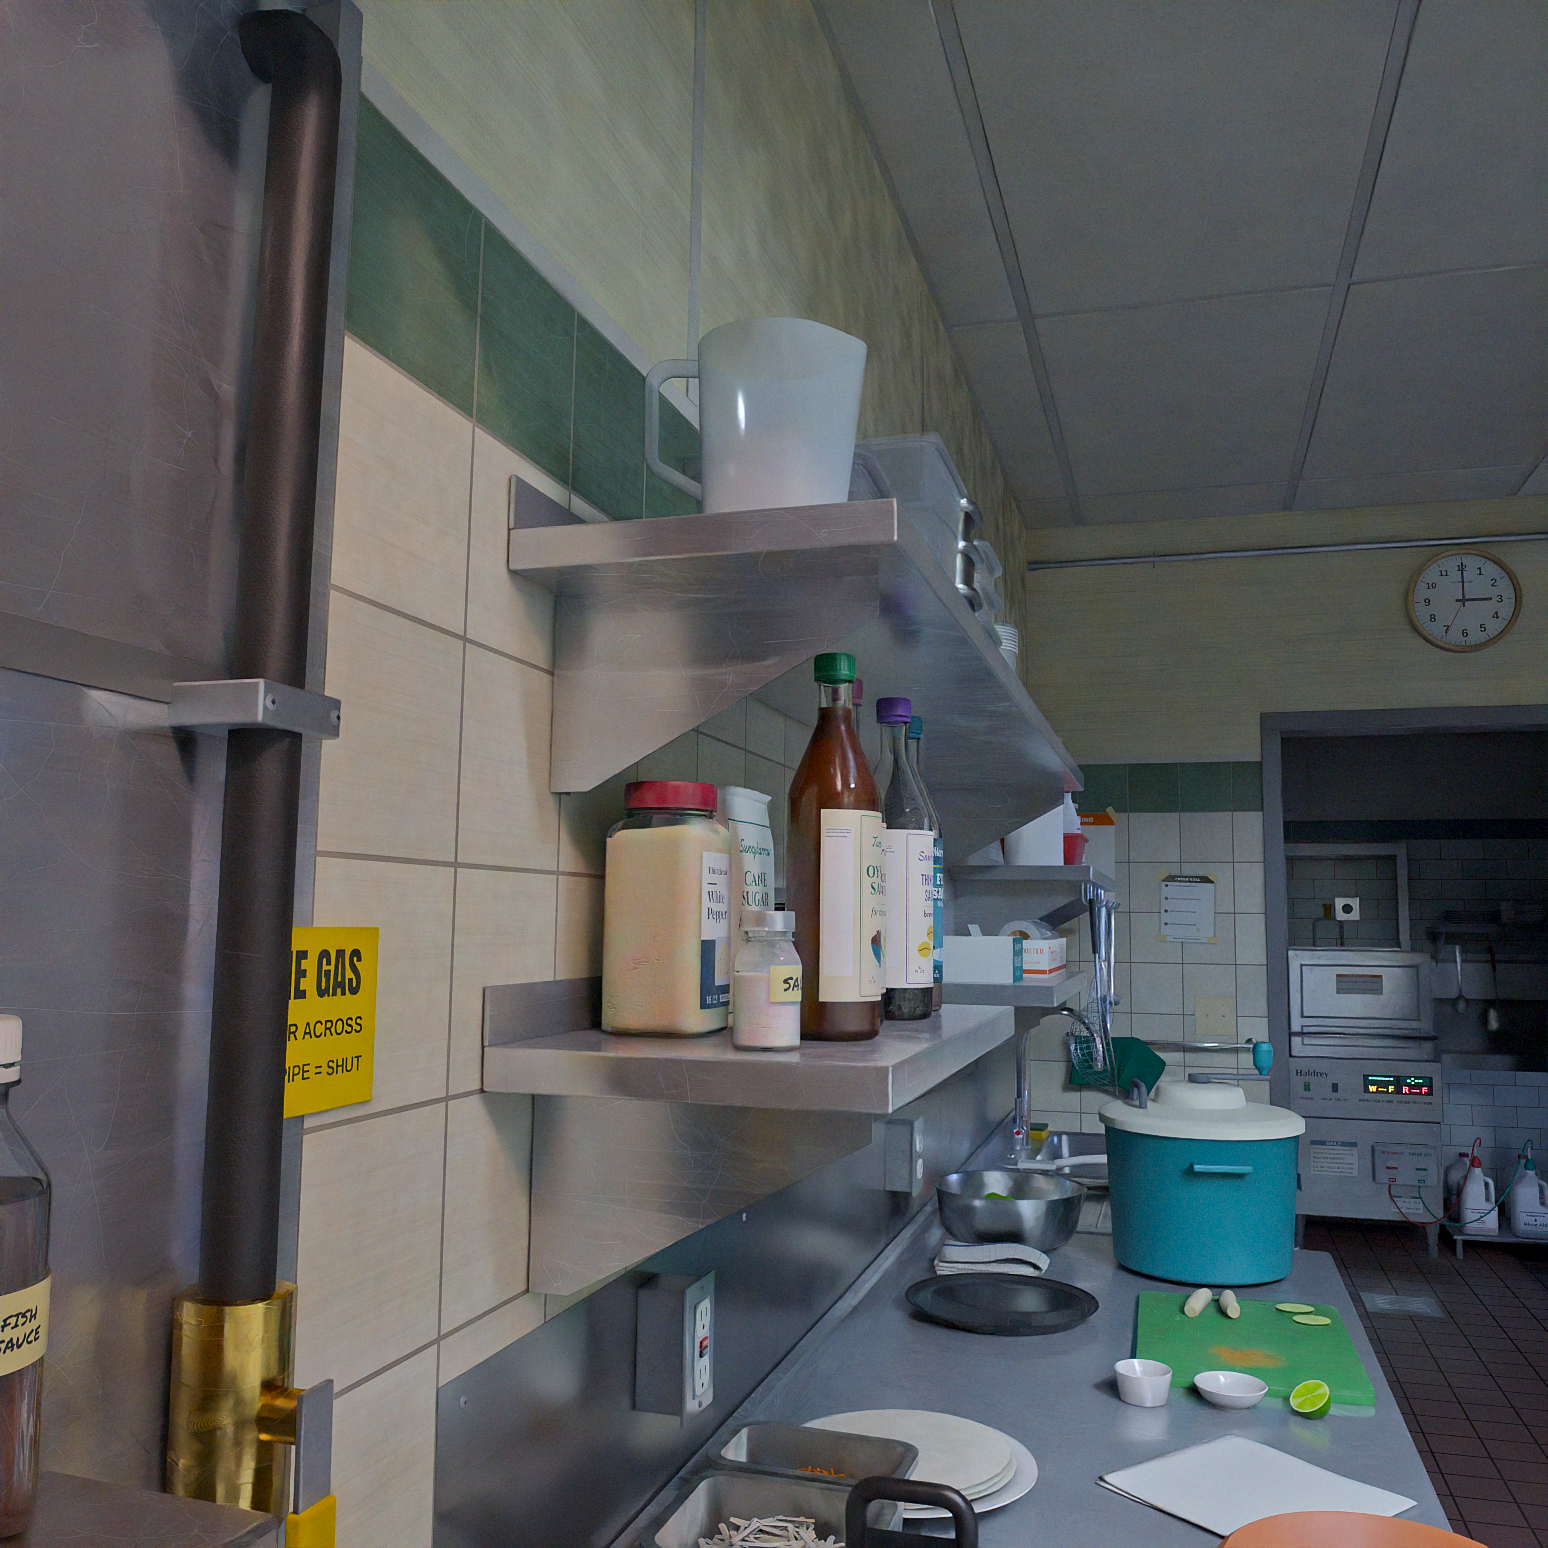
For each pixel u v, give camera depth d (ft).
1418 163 7.018
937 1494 2.603
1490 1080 21.097
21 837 1.699
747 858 3.622
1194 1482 4.358
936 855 4.283
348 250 2.520
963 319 9.002
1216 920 12.888
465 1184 2.864
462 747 2.894
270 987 1.940
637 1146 3.073
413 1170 2.673
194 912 2.001
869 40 6.122
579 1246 3.088
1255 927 12.774
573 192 3.486
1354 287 8.431
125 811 1.872
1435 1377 14.056
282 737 1.980
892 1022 3.790
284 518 2.008
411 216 2.733
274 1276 1.925
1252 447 11.326
